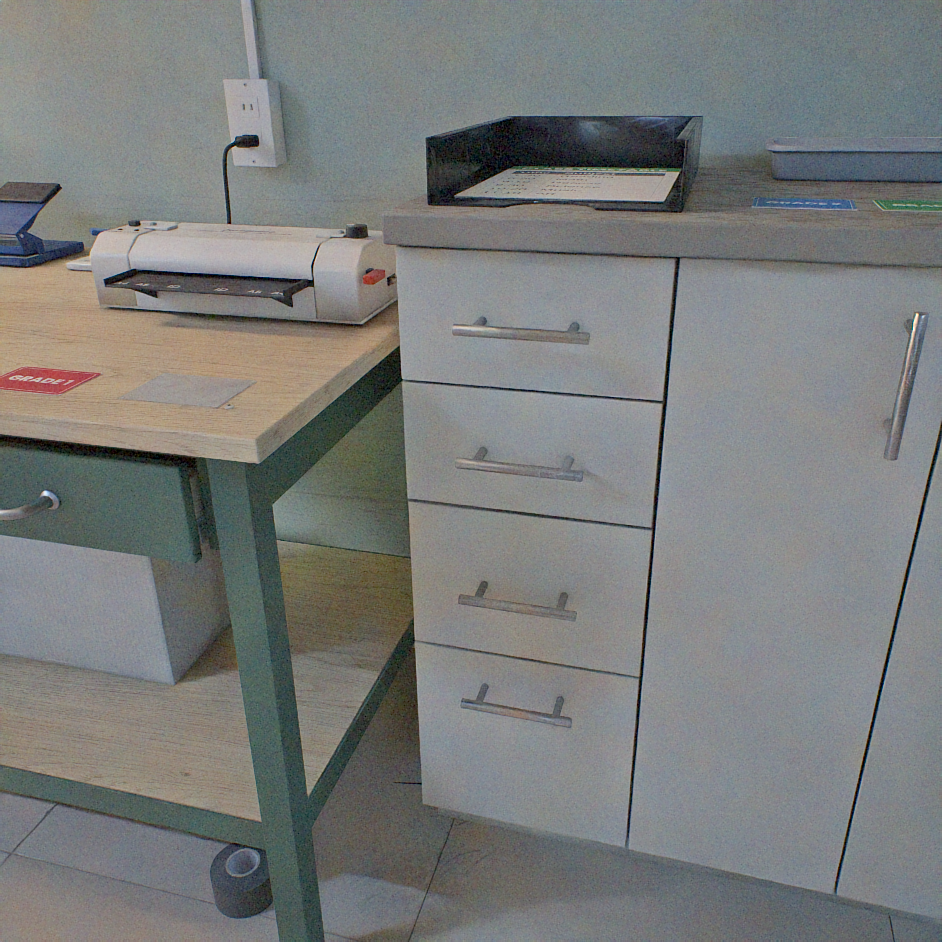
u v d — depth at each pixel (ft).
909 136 3.643
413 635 4.456
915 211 2.649
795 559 2.973
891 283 2.534
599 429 2.970
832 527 2.889
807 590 3.008
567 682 3.456
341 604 4.584
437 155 2.928
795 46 3.620
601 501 3.082
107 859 4.095
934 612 2.916
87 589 3.894
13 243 4.417
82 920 3.811
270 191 4.511
